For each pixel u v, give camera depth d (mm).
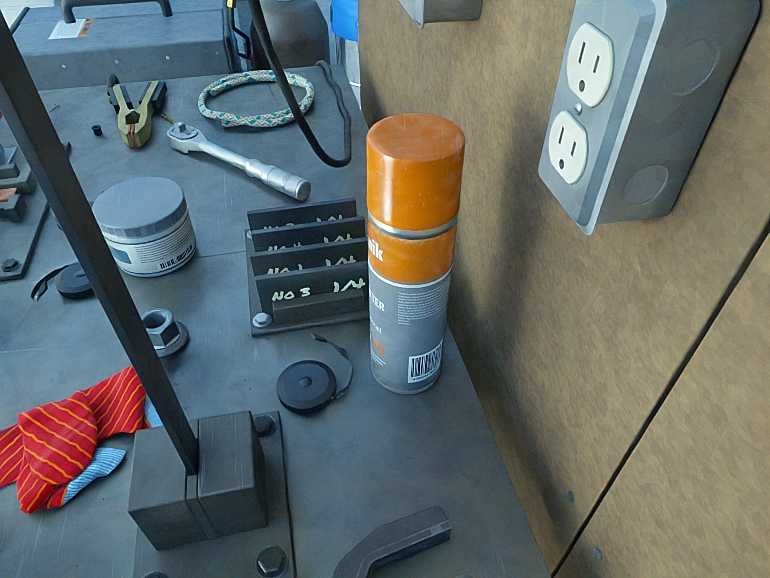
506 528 412
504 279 499
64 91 935
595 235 340
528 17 381
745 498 250
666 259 279
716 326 252
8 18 2553
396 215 361
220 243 649
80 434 451
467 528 412
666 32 202
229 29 1153
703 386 266
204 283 600
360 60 1055
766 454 235
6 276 599
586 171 250
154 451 375
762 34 206
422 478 440
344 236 601
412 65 695
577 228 359
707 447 270
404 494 431
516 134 428
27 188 702
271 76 953
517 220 451
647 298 299
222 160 779
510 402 531
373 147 344
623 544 363
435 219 364
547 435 457
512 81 421
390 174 343
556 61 354
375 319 450
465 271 608
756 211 221
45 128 208
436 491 433
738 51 214
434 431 471
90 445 446
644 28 202
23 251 626
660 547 322
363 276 548
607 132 231
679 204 263
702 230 251
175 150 798
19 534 409
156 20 1185
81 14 1212
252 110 886
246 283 600
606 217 261
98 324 558
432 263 391
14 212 657
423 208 355
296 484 437
